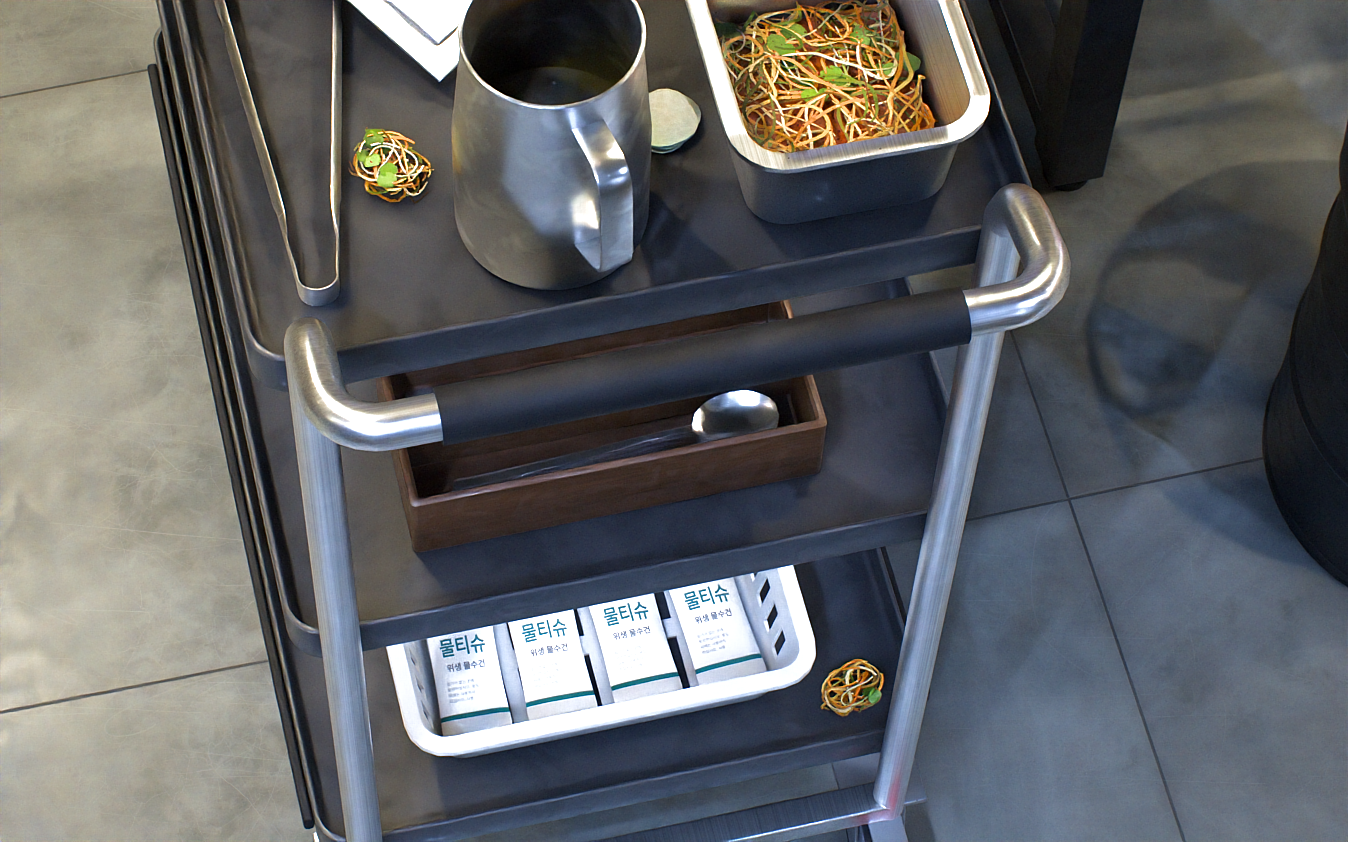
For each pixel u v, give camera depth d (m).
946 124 1.995
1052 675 2.800
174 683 2.789
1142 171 3.061
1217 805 2.739
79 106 3.088
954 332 1.823
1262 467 2.903
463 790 2.525
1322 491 2.790
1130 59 3.126
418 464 2.279
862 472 2.289
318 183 2.008
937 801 2.740
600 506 2.256
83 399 2.928
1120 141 3.078
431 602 2.236
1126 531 2.870
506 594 2.208
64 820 2.724
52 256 3.004
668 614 2.603
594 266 1.902
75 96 3.094
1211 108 3.098
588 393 1.797
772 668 2.570
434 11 2.040
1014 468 2.901
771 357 1.809
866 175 1.958
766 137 1.991
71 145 3.066
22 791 2.737
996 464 2.903
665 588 2.247
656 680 2.562
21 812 2.727
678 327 2.325
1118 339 2.969
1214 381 2.947
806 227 1.995
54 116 3.082
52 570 2.842
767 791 2.744
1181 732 2.773
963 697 2.789
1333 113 3.097
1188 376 2.950
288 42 2.061
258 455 2.289
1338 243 2.632
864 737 2.521
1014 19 3.083
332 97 2.013
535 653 2.571
